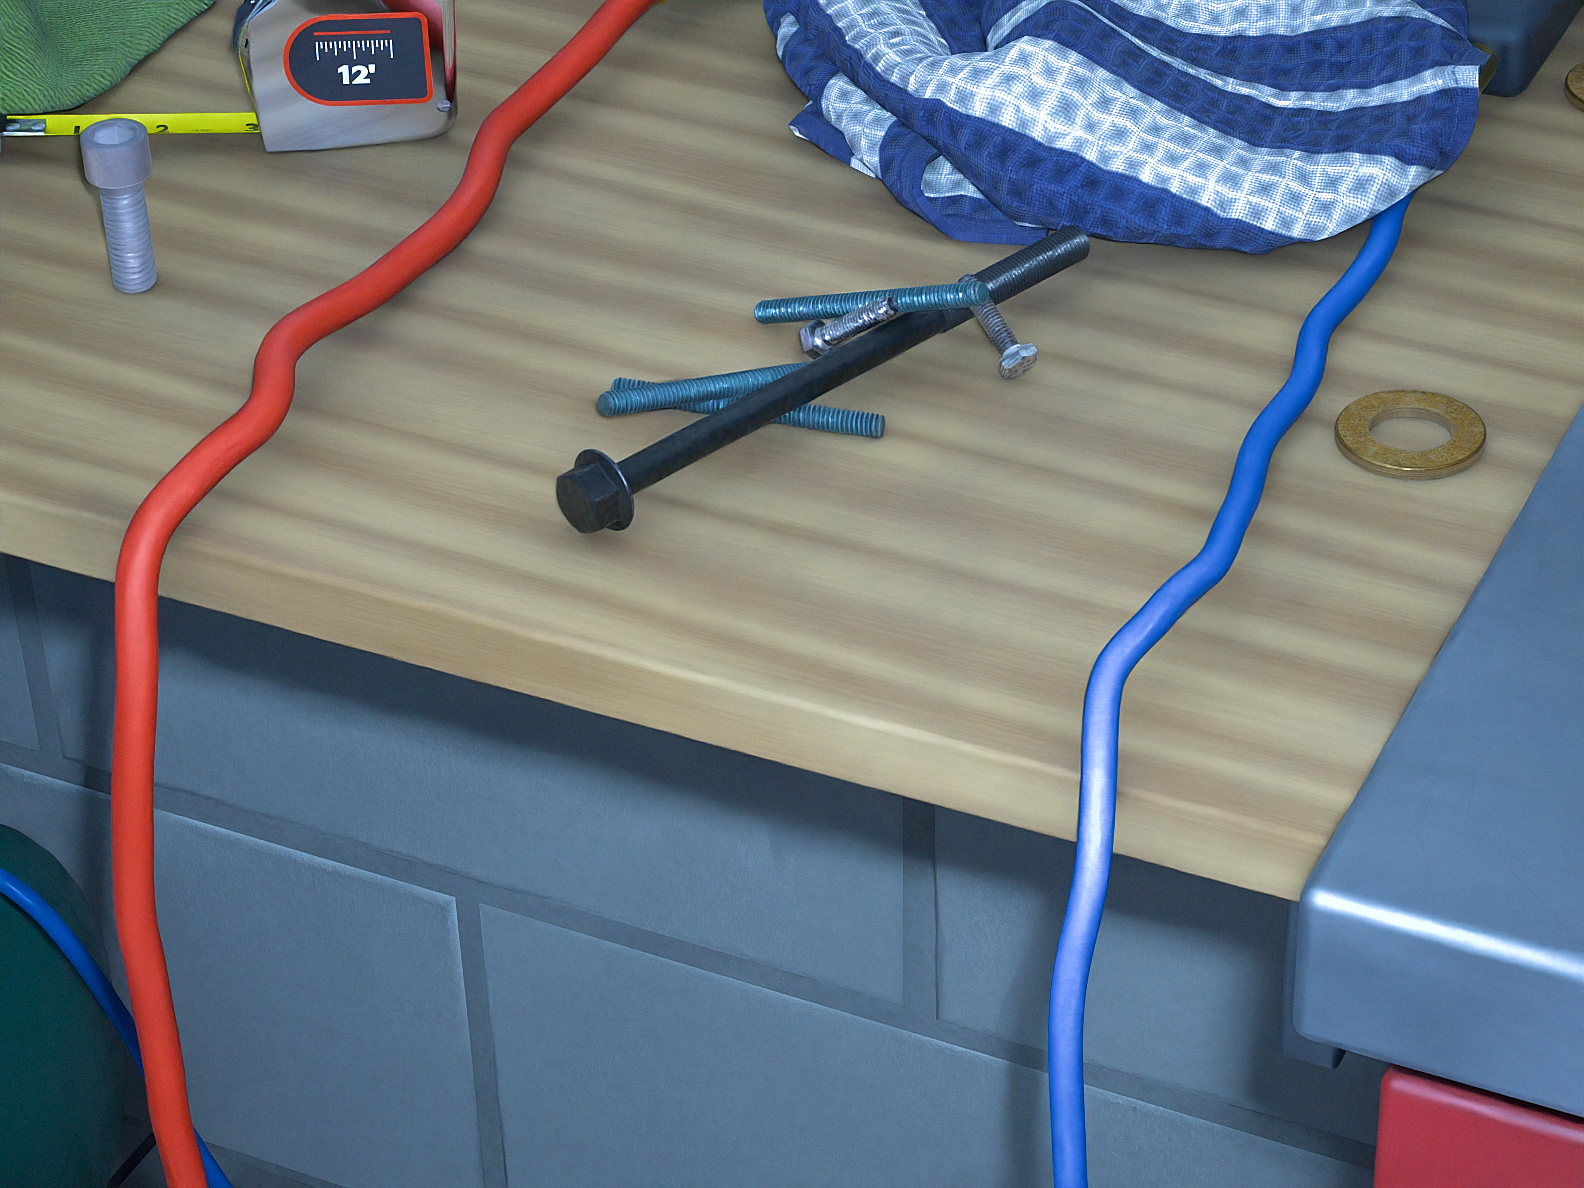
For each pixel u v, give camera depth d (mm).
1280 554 919
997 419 972
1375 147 1029
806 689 880
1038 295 1022
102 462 968
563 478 925
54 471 966
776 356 1000
